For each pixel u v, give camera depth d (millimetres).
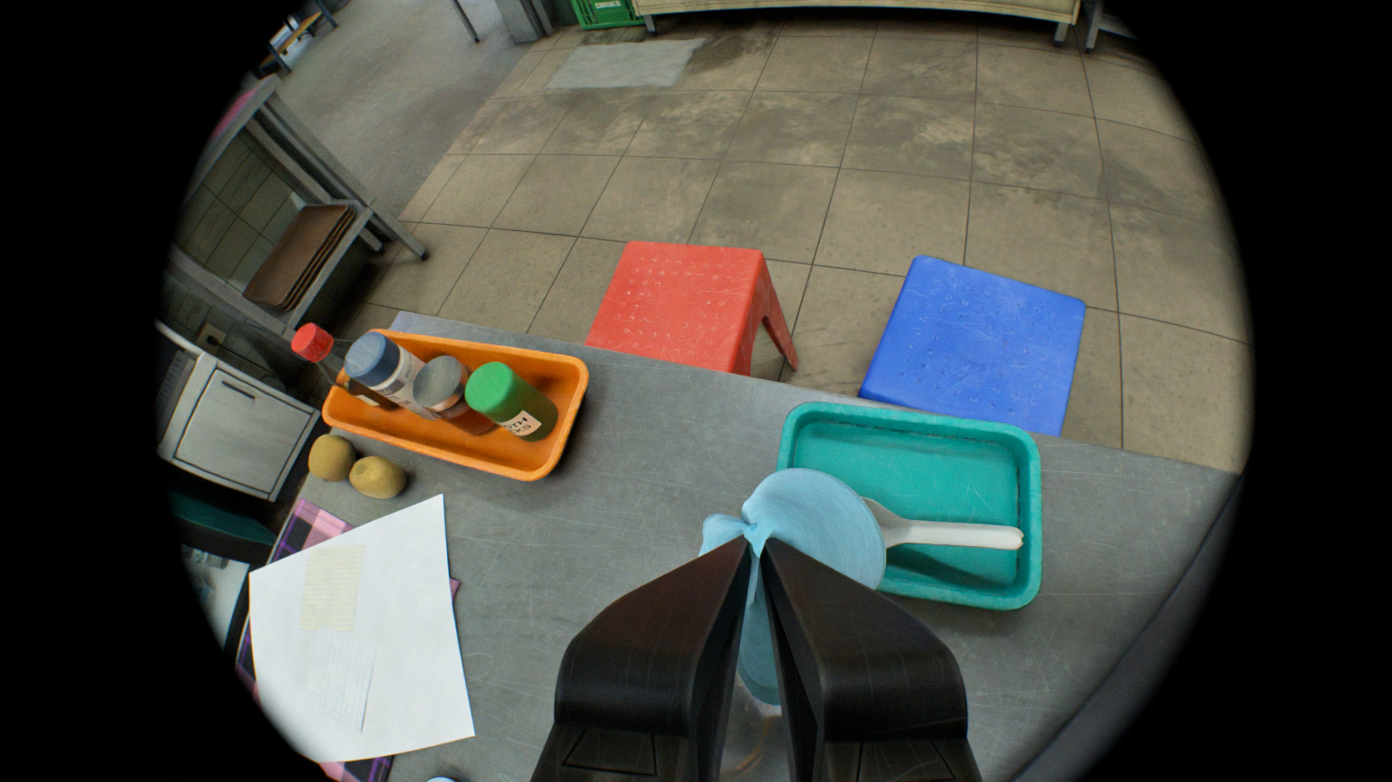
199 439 1091
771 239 1429
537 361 454
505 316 1525
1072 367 628
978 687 298
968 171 1389
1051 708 280
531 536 415
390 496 445
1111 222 1210
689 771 61
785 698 93
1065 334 649
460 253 1718
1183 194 1195
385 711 365
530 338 514
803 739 85
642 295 848
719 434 419
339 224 1421
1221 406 938
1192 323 1038
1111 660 282
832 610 79
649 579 378
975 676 301
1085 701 275
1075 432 1006
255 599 441
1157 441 951
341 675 386
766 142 1624
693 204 1564
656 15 2228
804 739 85
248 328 1455
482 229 1750
